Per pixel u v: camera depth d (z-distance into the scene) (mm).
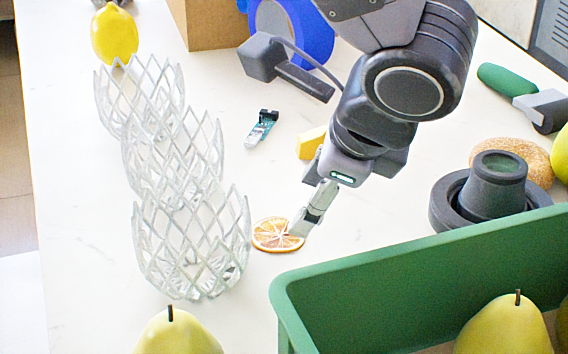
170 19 1064
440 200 645
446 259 505
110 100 735
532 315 462
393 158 500
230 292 598
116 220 671
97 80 770
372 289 492
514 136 822
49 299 584
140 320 569
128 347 546
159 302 586
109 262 623
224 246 549
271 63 478
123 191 709
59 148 768
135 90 819
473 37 418
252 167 751
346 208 699
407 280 501
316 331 493
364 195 718
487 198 620
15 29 2419
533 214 524
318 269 467
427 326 539
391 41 386
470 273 524
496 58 993
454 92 397
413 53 385
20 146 2285
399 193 722
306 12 856
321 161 501
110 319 568
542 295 576
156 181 718
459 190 673
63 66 927
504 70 891
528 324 459
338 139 490
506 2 2794
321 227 673
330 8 379
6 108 2478
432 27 395
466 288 532
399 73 394
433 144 802
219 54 972
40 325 718
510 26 2797
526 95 851
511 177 607
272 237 657
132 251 636
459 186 678
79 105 845
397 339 534
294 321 429
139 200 698
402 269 493
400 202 710
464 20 410
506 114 864
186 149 733
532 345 461
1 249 1879
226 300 590
